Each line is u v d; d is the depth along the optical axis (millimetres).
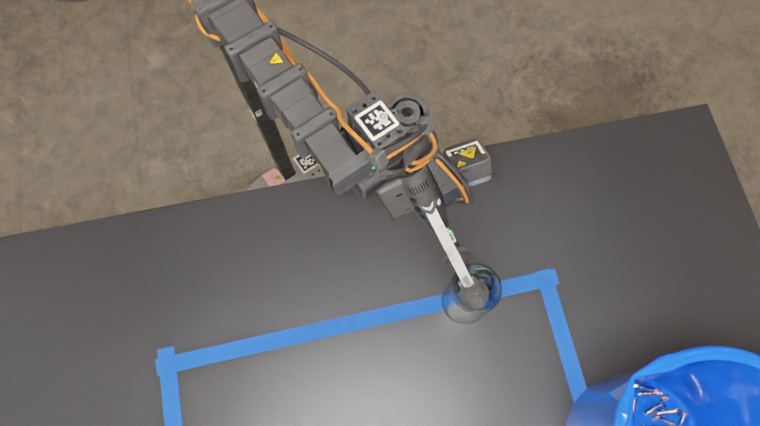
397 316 923
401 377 895
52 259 945
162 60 1886
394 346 909
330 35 1922
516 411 882
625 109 1851
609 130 1028
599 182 998
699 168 1008
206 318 919
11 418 870
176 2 1955
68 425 868
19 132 1801
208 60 1888
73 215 1721
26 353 899
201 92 1852
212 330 913
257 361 900
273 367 897
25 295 927
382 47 1910
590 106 1853
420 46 1913
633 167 1007
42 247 951
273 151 1402
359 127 509
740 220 980
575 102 1856
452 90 1865
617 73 1891
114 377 890
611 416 696
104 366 895
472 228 970
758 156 1806
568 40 1927
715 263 956
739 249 964
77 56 1886
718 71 1897
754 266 955
